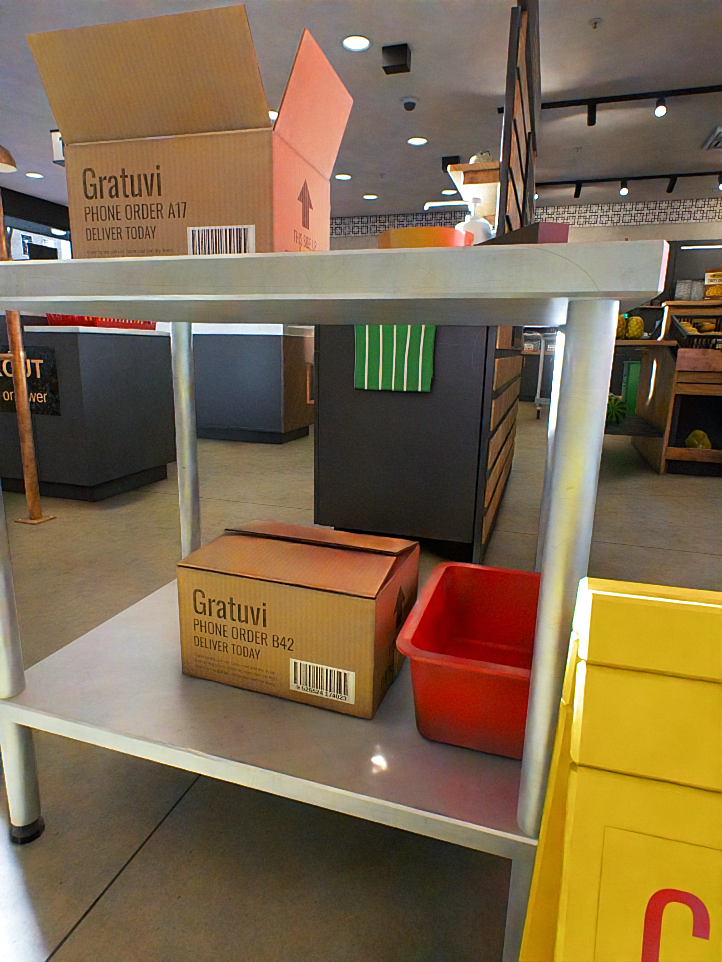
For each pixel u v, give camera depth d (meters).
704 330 3.639
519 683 0.653
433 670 0.684
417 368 1.775
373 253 0.483
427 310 0.630
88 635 0.966
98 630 0.983
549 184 7.176
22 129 5.720
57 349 2.481
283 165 0.726
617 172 6.691
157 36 0.652
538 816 0.574
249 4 3.549
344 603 0.735
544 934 0.435
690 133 5.469
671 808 0.269
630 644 0.275
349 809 0.639
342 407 1.935
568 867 0.280
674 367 3.401
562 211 8.277
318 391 1.952
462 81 4.508
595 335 0.468
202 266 0.534
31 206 8.331
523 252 0.448
